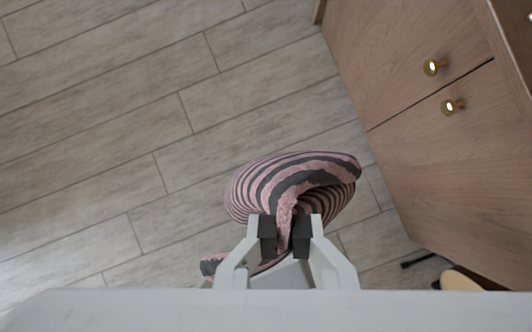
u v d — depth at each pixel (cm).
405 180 88.1
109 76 120.6
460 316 8.9
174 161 118.8
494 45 39.0
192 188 118.3
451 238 74.3
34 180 121.9
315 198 20.6
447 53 49.5
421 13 51.9
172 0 119.5
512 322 8.8
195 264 118.0
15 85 122.7
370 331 8.7
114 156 120.2
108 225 120.0
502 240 55.2
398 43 62.6
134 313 9.4
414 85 63.0
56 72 121.8
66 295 10.1
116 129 120.2
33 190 121.8
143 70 119.9
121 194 119.9
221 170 117.8
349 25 83.0
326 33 104.5
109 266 119.8
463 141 54.5
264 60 117.3
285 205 13.6
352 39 84.8
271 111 116.9
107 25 120.8
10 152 122.6
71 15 121.7
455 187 63.3
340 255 11.9
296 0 116.8
